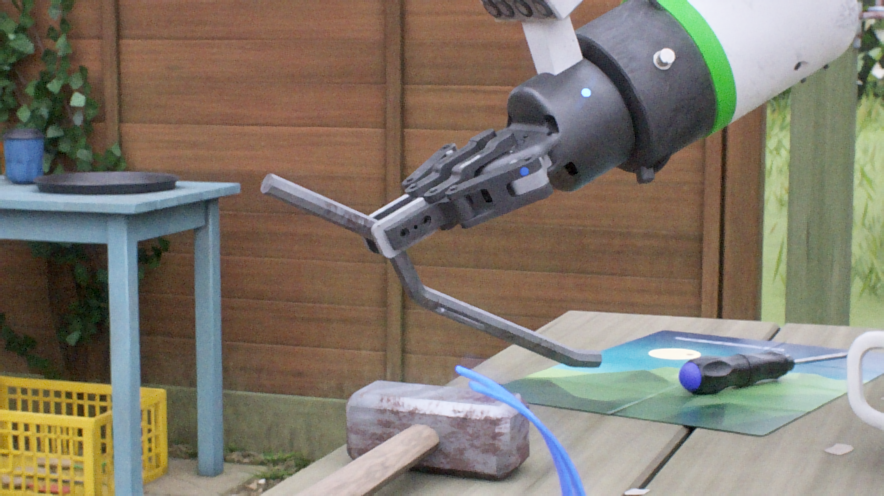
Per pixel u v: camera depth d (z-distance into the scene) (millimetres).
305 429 4025
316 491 800
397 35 3803
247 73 3966
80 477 3600
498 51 3745
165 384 4154
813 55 1063
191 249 4078
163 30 4031
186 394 4124
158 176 3805
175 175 3754
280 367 4034
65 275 4209
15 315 4276
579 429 1029
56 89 4090
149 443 4114
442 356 3892
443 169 1021
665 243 3671
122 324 3455
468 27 3768
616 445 989
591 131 1008
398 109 3825
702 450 978
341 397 3994
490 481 910
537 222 3772
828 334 1353
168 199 3506
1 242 4262
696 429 1030
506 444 903
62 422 3594
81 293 4167
